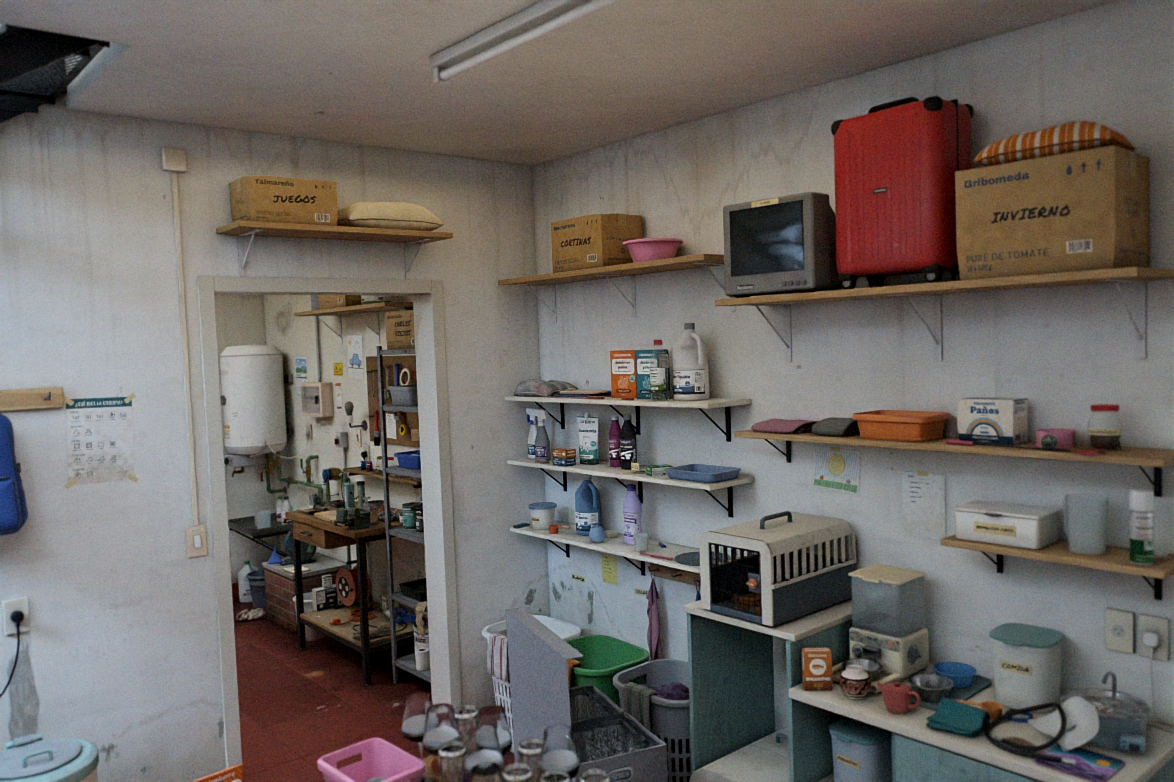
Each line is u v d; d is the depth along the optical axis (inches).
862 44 108.05
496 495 170.24
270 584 246.80
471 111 132.22
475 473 167.11
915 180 104.01
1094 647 102.73
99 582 126.86
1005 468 109.08
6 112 117.42
